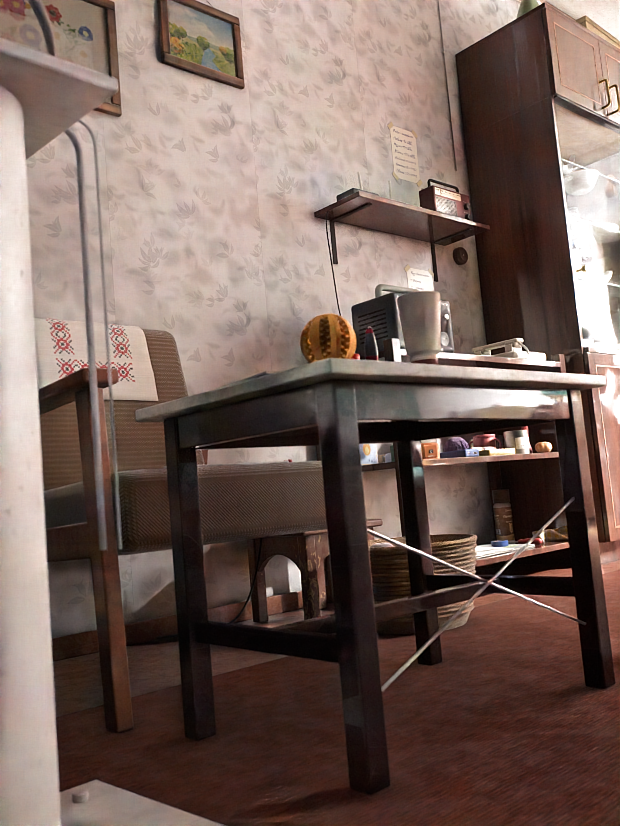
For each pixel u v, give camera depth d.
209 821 0.835
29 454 0.646
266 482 1.494
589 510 1.283
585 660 1.270
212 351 2.367
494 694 1.273
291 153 2.689
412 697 1.298
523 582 1.367
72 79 0.666
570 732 1.056
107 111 2.216
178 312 2.305
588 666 1.267
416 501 1.540
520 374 1.151
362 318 2.505
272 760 1.048
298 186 2.691
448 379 1.050
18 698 0.603
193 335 2.329
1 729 0.589
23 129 0.701
